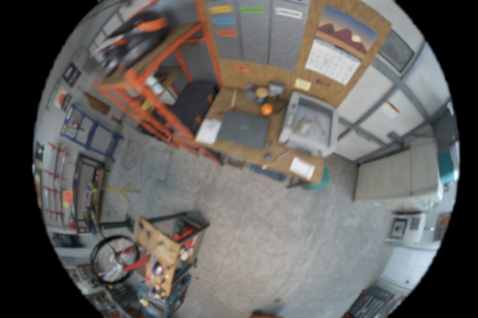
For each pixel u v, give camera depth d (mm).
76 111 904
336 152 1673
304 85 774
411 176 565
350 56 412
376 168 1227
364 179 1443
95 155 1721
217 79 1073
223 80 1011
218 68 886
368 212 1472
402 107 479
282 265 1406
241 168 1729
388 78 413
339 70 533
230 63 809
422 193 347
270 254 1472
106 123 1874
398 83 356
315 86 738
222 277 1387
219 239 1569
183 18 482
